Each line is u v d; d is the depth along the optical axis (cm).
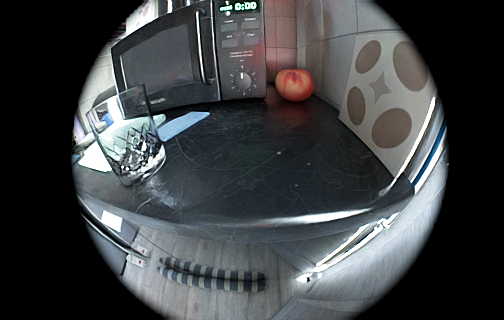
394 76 9.6
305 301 34.1
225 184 12.0
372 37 11.1
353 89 18.1
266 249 17.8
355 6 11.5
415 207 13.3
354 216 9.1
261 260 22.5
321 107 29.0
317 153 15.1
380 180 10.9
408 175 10.7
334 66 25.5
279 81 29.9
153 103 29.5
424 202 11.4
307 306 30.0
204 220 9.2
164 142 18.9
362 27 12.8
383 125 12.6
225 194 11.1
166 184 11.9
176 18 18.0
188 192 11.2
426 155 8.8
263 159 14.7
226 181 12.3
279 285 60.7
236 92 29.6
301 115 24.7
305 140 17.5
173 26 19.1
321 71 32.6
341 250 25.1
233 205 10.2
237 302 51.6
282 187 11.5
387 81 10.9
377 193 9.7
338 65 23.8
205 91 29.1
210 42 22.7
